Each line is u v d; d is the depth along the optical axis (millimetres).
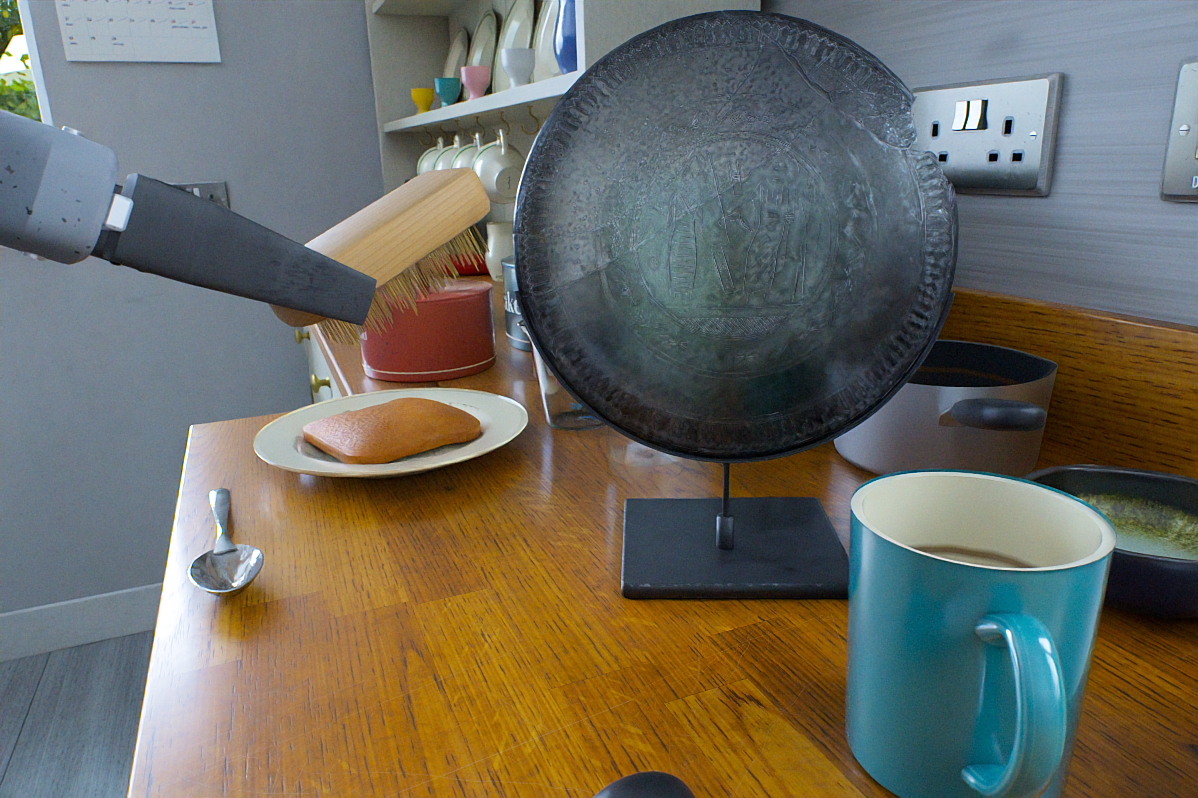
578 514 523
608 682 356
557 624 401
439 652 382
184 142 1882
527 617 408
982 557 322
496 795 295
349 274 310
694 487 559
